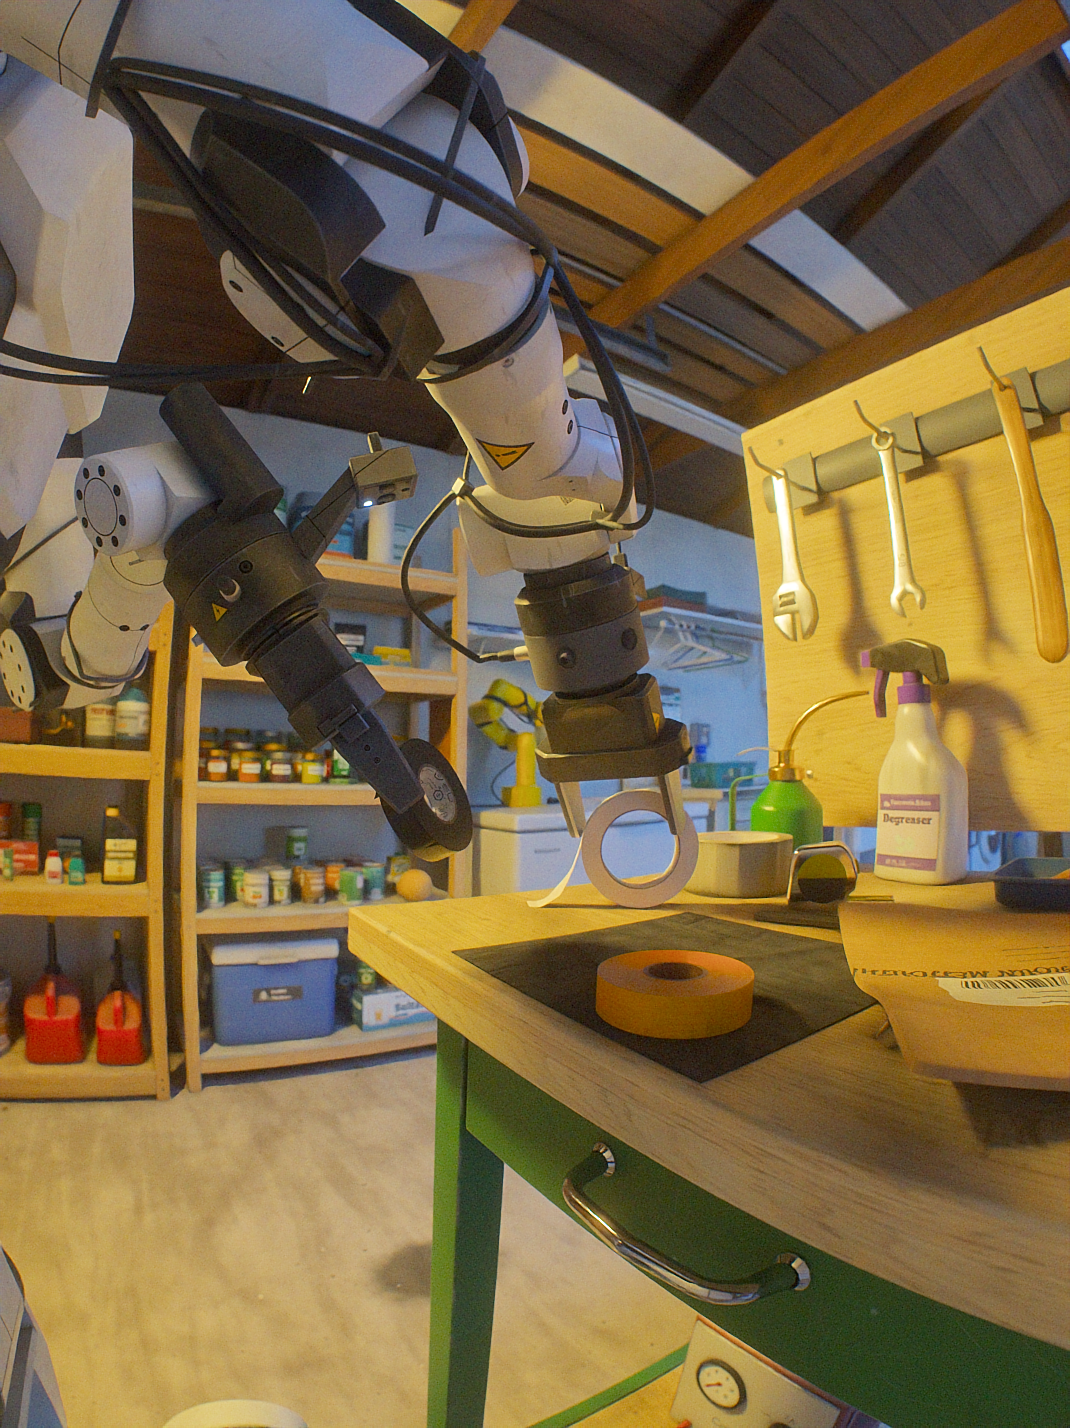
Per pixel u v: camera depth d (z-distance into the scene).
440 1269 0.433
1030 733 0.468
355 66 0.168
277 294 0.211
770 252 1.614
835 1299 0.160
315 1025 1.901
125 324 0.431
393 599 2.522
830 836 0.688
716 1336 0.413
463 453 2.838
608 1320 0.802
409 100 0.205
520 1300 0.879
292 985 1.887
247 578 0.381
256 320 0.263
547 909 0.510
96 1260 0.885
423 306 0.237
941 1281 0.098
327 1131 1.515
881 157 1.614
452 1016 0.351
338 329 0.221
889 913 0.357
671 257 1.652
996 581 0.507
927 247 1.938
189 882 1.759
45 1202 1.027
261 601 0.381
